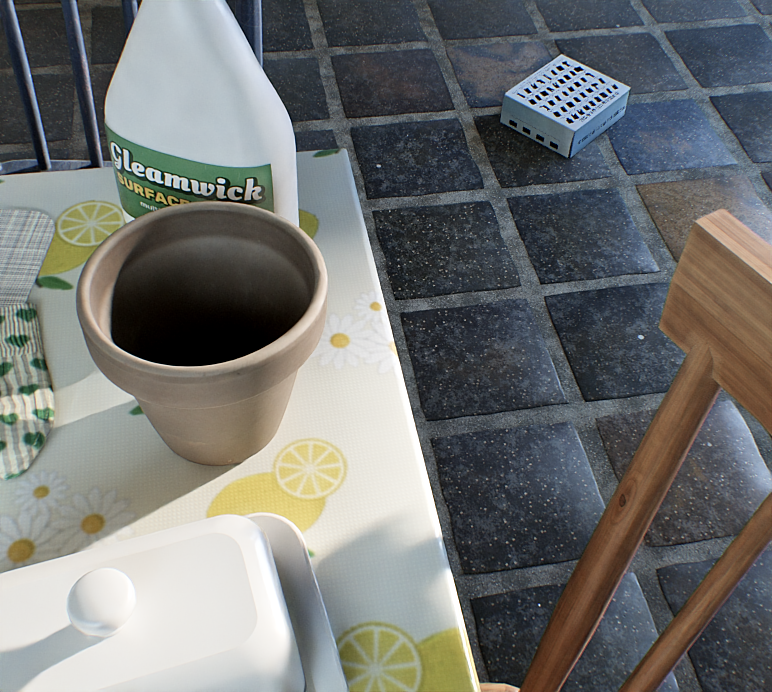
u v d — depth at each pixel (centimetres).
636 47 220.4
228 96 48.0
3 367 52.5
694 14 230.6
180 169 50.8
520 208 182.0
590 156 193.2
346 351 55.0
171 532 40.6
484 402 150.7
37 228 60.7
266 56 214.0
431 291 166.7
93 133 111.6
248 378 41.7
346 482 49.2
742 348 45.7
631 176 189.7
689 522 137.5
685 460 144.6
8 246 59.5
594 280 170.0
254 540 40.4
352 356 54.8
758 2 234.9
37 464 49.3
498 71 212.5
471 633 125.6
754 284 43.8
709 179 189.4
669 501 139.7
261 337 51.3
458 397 151.2
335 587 45.3
